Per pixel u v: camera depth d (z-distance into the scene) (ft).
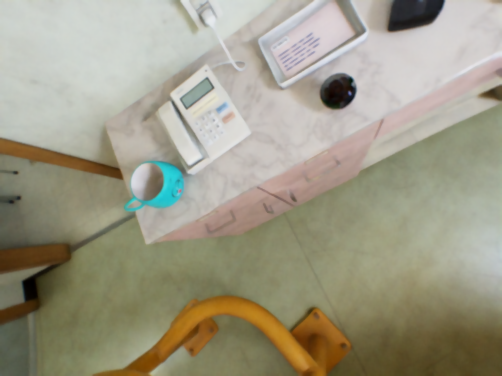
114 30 2.117
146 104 2.789
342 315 4.653
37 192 7.158
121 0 1.970
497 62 2.166
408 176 4.634
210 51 2.639
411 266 4.454
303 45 2.328
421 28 2.102
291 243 5.057
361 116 2.136
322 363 3.769
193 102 2.407
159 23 2.206
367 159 4.557
